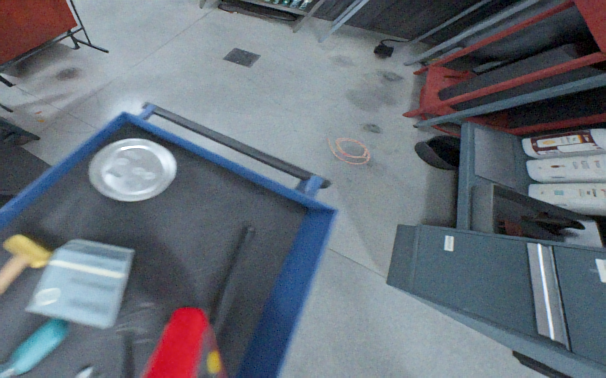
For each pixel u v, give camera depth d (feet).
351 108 4.582
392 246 3.081
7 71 5.314
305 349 2.479
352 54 5.659
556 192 2.724
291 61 5.500
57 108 4.611
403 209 3.377
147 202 1.067
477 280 2.151
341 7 6.201
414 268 2.636
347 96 4.785
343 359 2.432
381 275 2.894
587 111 3.417
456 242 2.488
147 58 5.592
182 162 1.193
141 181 1.099
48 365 0.746
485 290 2.065
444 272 2.390
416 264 2.649
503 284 2.003
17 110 4.583
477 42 4.192
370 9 5.906
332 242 3.114
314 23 6.549
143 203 1.064
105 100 4.741
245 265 0.913
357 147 4.028
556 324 1.645
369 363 2.413
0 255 0.937
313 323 2.608
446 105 3.823
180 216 1.028
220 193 1.092
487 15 4.901
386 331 2.565
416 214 3.333
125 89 4.937
